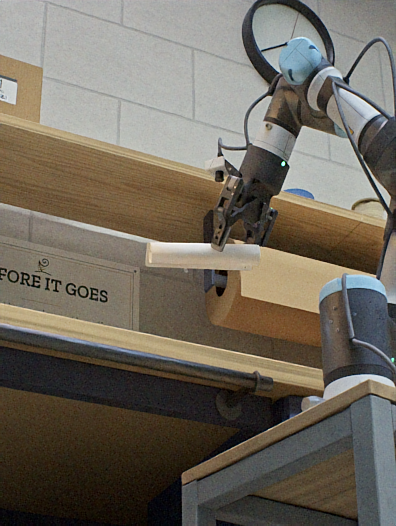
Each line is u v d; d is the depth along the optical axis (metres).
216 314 2.294
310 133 2.834
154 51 2.705
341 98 1.524
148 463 1.804
